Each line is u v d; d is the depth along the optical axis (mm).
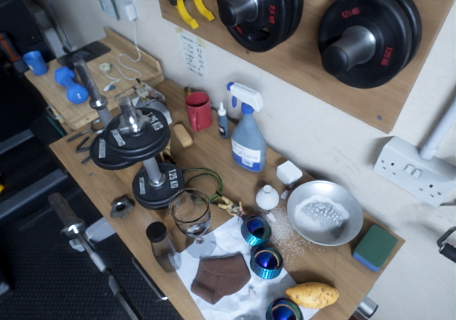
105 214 849
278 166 868
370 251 705
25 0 2292
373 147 719
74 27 1948
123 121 599
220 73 1017
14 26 1251
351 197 774
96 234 1087
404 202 745
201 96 1024
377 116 640
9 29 1245
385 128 643
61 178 1874
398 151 627
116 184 913
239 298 687
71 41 2201
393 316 1086
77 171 954
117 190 898
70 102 1145
